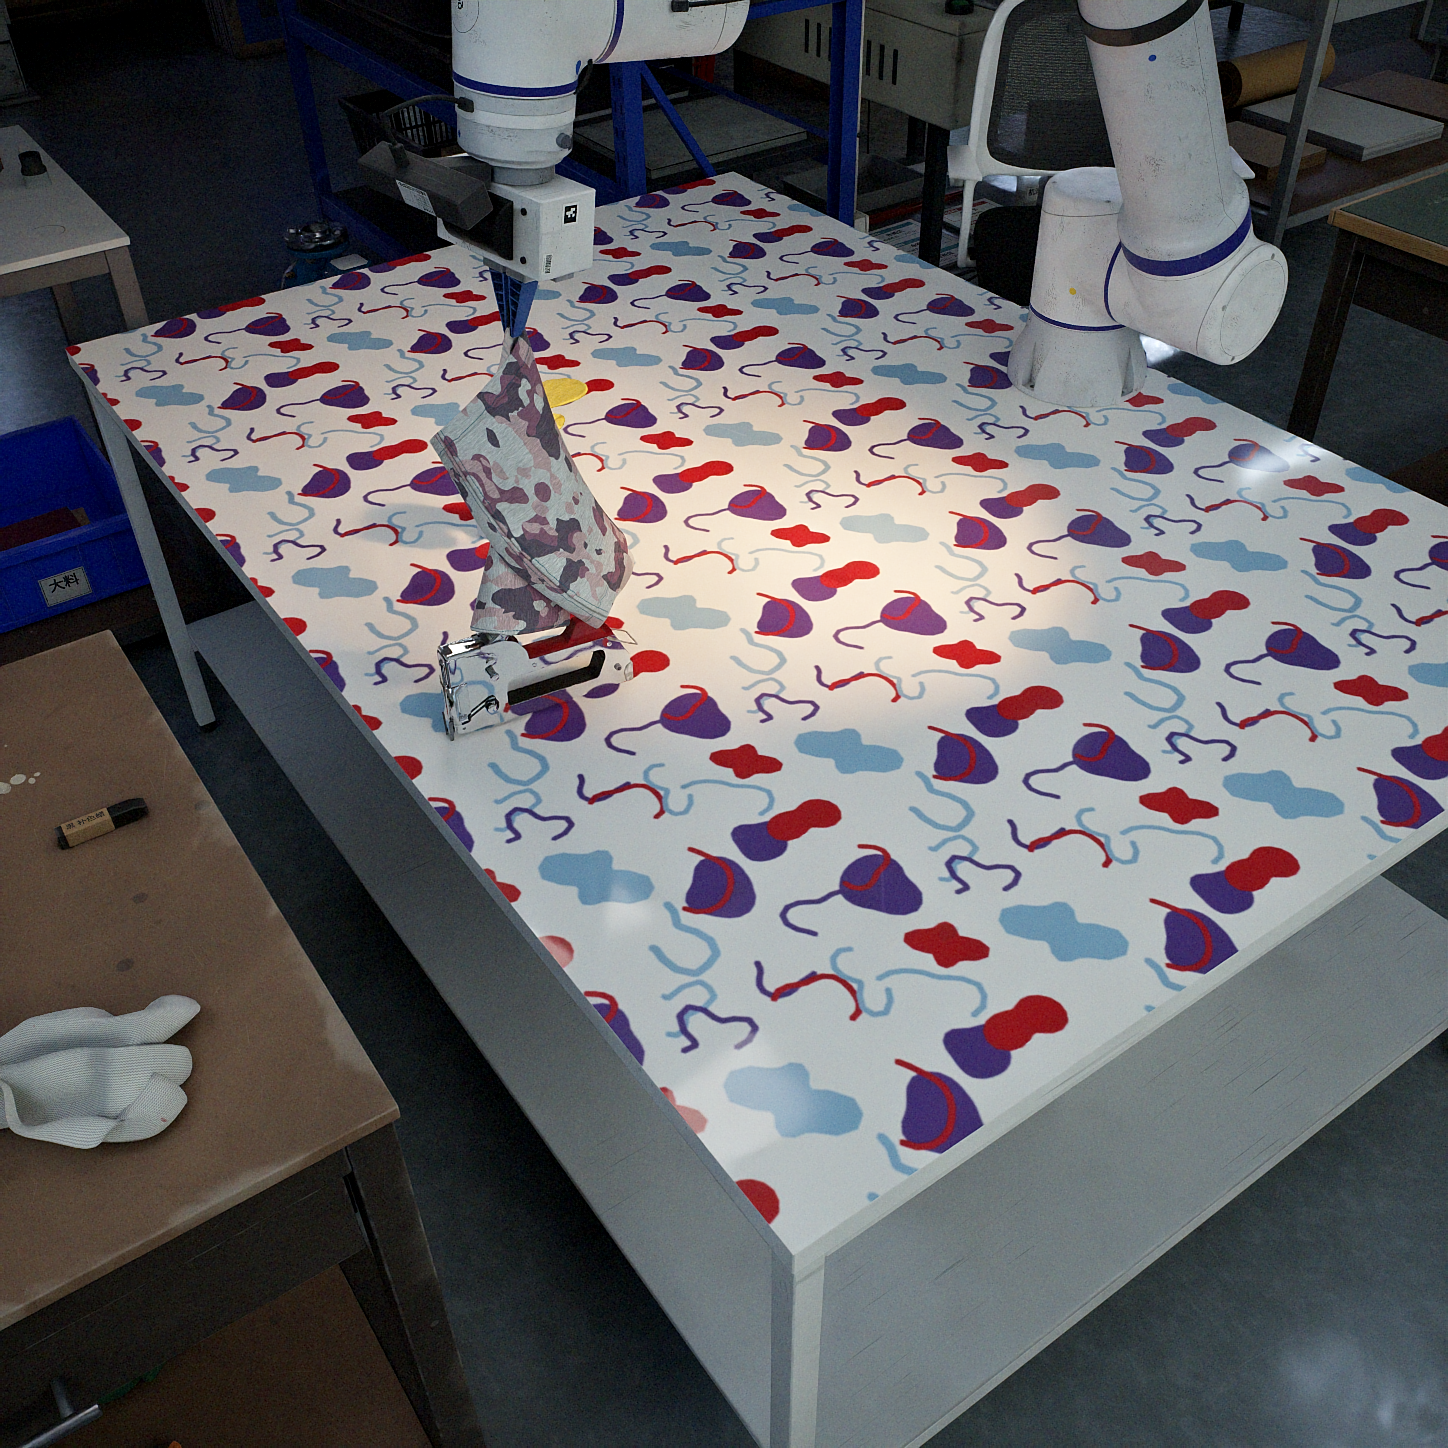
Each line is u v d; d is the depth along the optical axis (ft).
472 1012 6.309
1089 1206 5.525
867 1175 3.596
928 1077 3.820
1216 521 5.908
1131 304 6.168
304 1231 3.619
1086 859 4.431
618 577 4.713
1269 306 6.062
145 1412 5.070
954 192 13.712
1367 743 4.824
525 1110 5.913
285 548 5.883
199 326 7.566
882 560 5.731
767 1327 5.178
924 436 6.504
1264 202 14.098
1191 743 4.841
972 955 4.143
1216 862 4.410
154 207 16.128
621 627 5.414
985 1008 3.994
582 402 6.820
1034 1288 5.273
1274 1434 5.573
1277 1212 6.305
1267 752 4.798
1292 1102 5.870
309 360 7.226
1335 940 6.533
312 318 7.616
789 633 5.365
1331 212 8.246
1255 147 14.932
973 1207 5.532
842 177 10.635
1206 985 4.128
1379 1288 6.025
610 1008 4.019
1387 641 5.258
